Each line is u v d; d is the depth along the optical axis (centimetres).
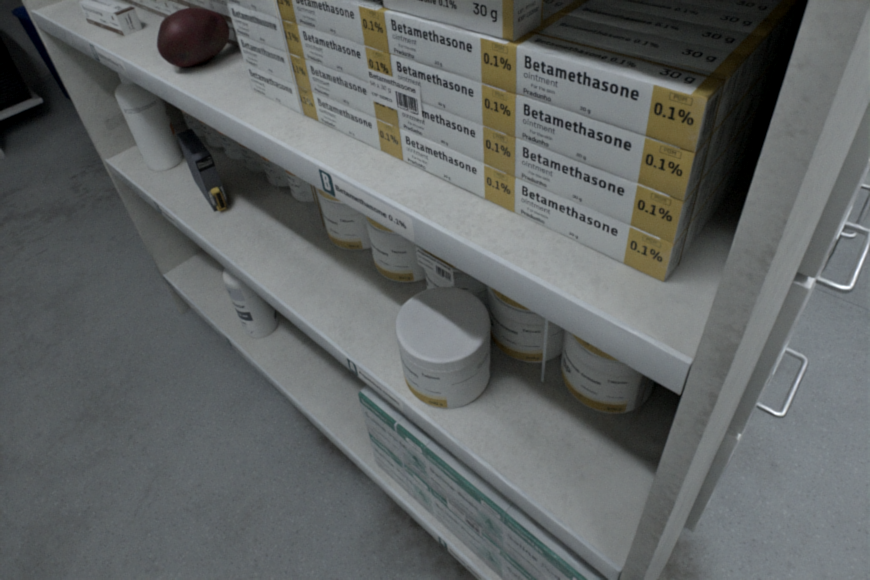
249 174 107.2
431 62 42.3
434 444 75.3
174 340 138.2
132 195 123.3
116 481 111.4
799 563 89.4
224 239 93.2
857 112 34.6
